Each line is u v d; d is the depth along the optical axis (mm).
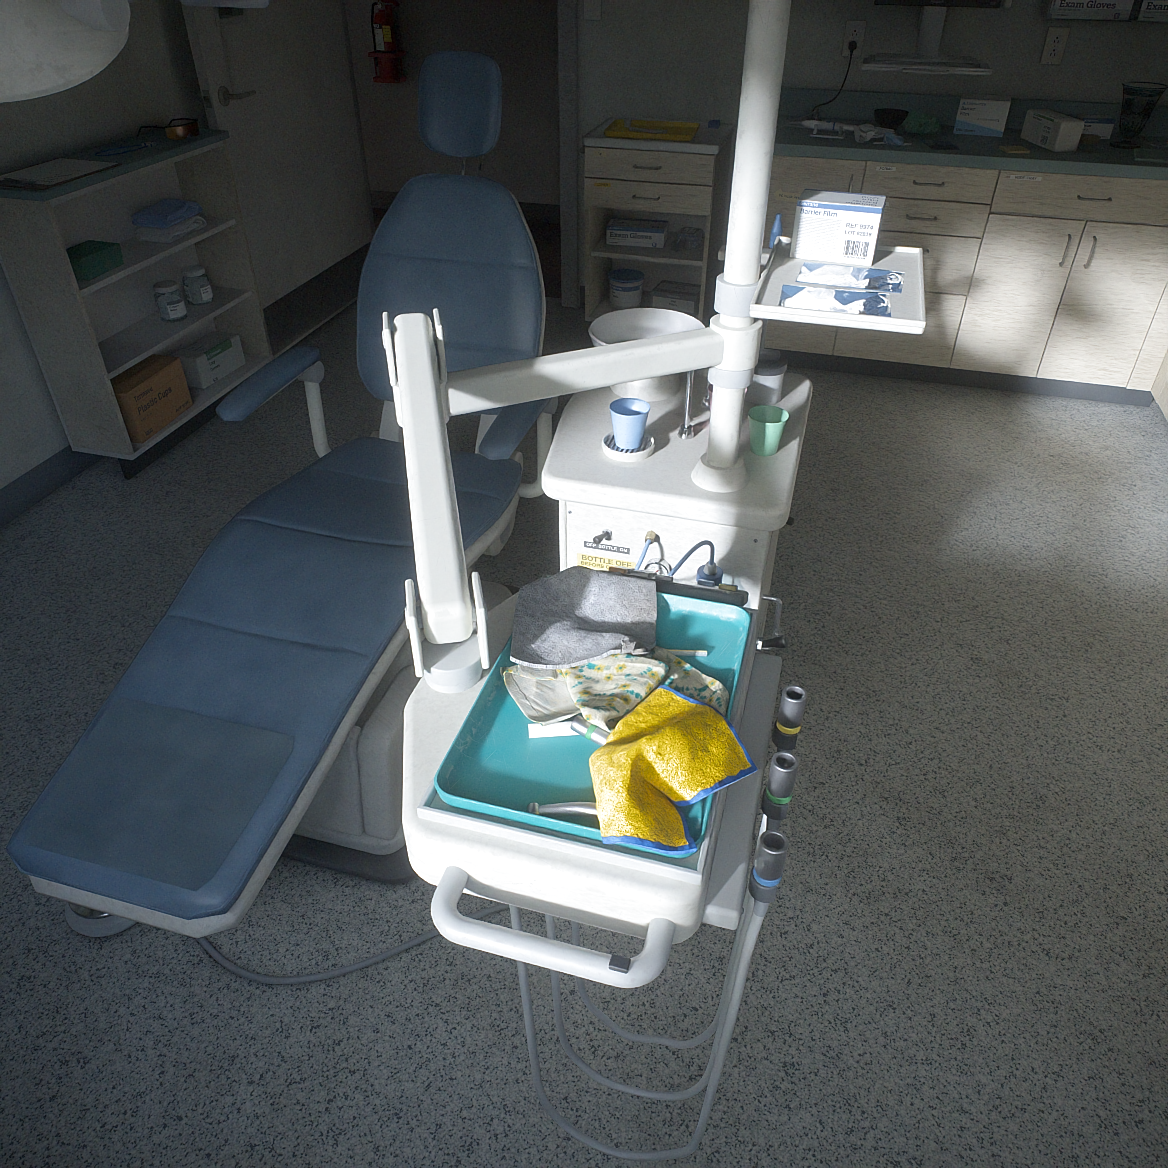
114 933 1668
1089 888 1761
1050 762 2020
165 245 2991
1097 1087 1465
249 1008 1564
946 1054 1506
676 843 748
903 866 1800
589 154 3420
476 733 876
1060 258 3161
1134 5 3084
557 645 959
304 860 1791
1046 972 1622
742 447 1635
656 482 1535
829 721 2118
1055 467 3079
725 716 889
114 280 2760
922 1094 1455
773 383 1748
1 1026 1537
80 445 2958
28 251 2563
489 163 5318
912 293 1283
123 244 2998
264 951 1649
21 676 2231
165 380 3050
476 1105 1439
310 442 3202
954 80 3367
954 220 3182
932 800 1933
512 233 2043
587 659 926
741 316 1341
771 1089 1460
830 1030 1537
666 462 1590
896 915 1713
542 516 2821
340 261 4122
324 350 3859
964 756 2033
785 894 1748
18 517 2805
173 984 1598
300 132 3671
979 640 2354
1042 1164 1375
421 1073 1478
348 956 1642
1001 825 1881
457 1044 1516
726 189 3735
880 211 1330
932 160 3074
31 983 1599
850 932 1684
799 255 1404
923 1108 1438
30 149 2649
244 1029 1535
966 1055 1505
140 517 2808
